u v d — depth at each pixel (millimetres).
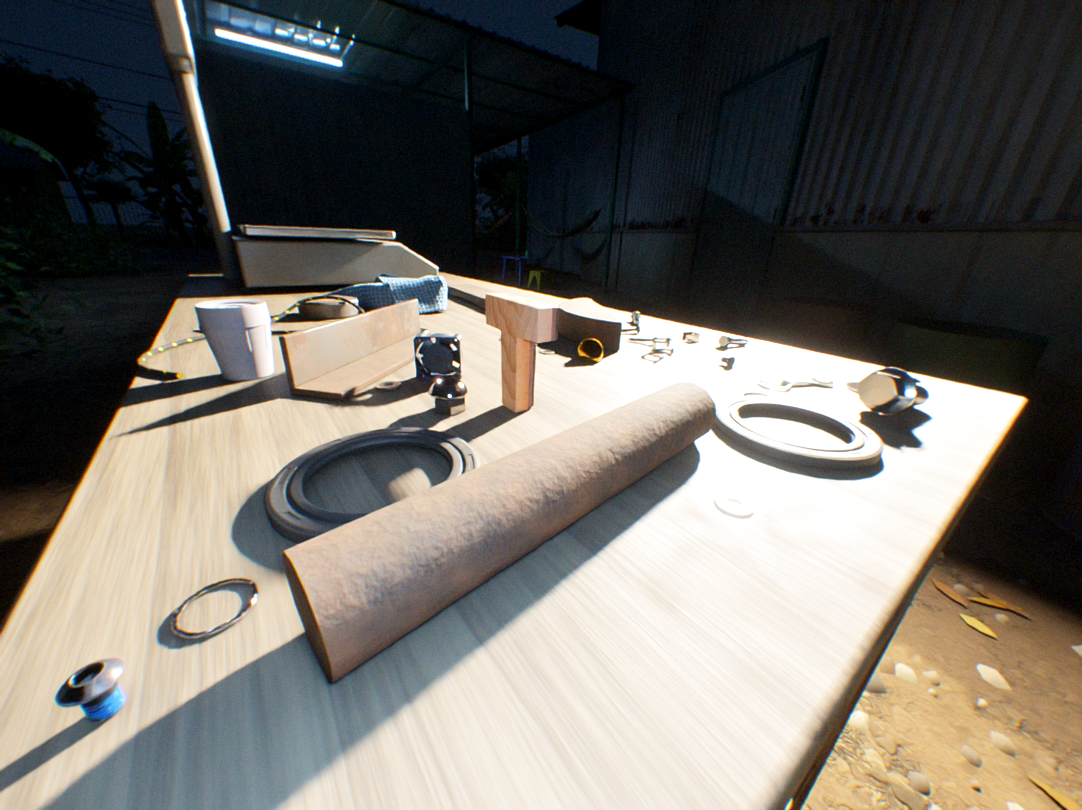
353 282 734
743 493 184
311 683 100
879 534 161
